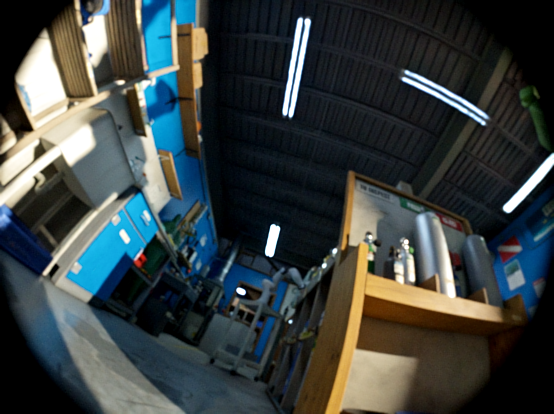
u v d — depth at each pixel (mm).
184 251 3135
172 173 2223
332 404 336
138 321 1580
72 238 806
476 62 1319
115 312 1388
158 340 1498
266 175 3915
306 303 1526
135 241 1336
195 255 3946
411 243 1063
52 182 758
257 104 2980
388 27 1624
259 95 2871
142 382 438
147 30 1170
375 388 529
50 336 280
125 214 1170
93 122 749
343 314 566
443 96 1475
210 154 3564
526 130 1430
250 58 2473
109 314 1130
